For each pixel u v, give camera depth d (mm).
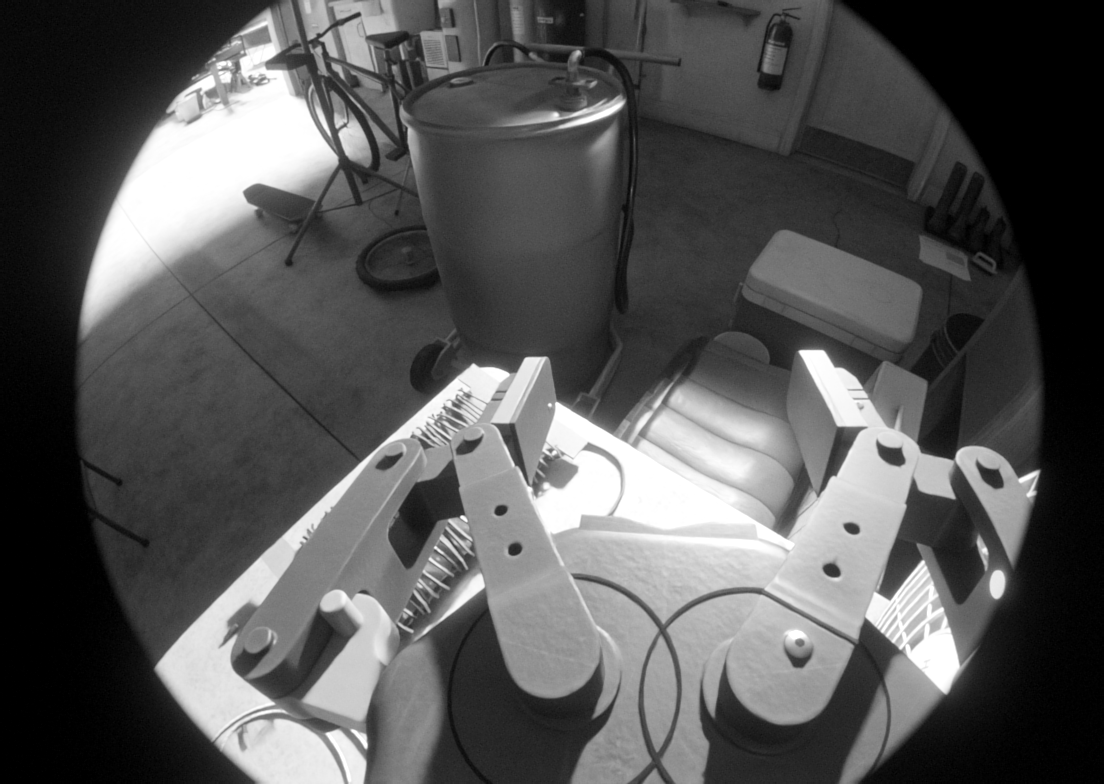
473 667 57
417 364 1388
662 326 1701
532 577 61
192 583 1111
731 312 1742
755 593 60
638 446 923
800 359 112
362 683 62
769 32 2156
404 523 107
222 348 1715
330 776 316
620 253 1120
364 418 1466
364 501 87
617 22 2752
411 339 1698
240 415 1489
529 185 815
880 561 54
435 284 1910
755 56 2403
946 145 2021
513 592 58
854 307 1162
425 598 394
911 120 2150
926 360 1233
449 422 511
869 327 1127
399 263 1978
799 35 2160
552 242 919
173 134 4084
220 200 2638
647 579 65
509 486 78
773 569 62
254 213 2401
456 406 525
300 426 1452
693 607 60
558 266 973
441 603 412
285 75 4028
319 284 1952
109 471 1343
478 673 56
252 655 59
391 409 1486
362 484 92
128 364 1690
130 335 1816
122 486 1306
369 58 3662
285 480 1323
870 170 2514
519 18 2817
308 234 2244
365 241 2161
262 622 65
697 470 878
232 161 3092
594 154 830
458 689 54
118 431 1457
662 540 70
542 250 925
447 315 1779
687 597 61
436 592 403
